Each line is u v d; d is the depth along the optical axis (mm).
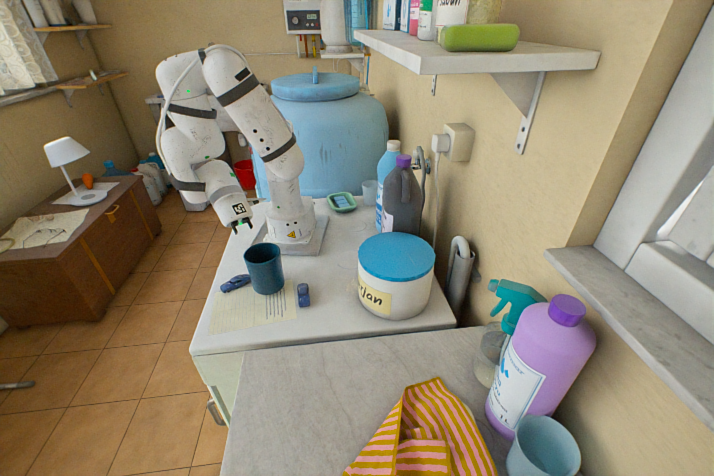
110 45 2631
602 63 365
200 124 670
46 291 1615
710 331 315
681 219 344
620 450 382
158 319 1796
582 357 353
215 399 728
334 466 453
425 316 686
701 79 306
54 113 2190
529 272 530
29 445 1275
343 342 623
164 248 2344
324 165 1160
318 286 766
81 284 1660
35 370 1546
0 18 1809
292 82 1185
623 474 380
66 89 2276
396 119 1363
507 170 570
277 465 454
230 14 2608
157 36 2633
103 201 1954
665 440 327
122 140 2917
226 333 657
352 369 575
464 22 411
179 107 639
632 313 346
